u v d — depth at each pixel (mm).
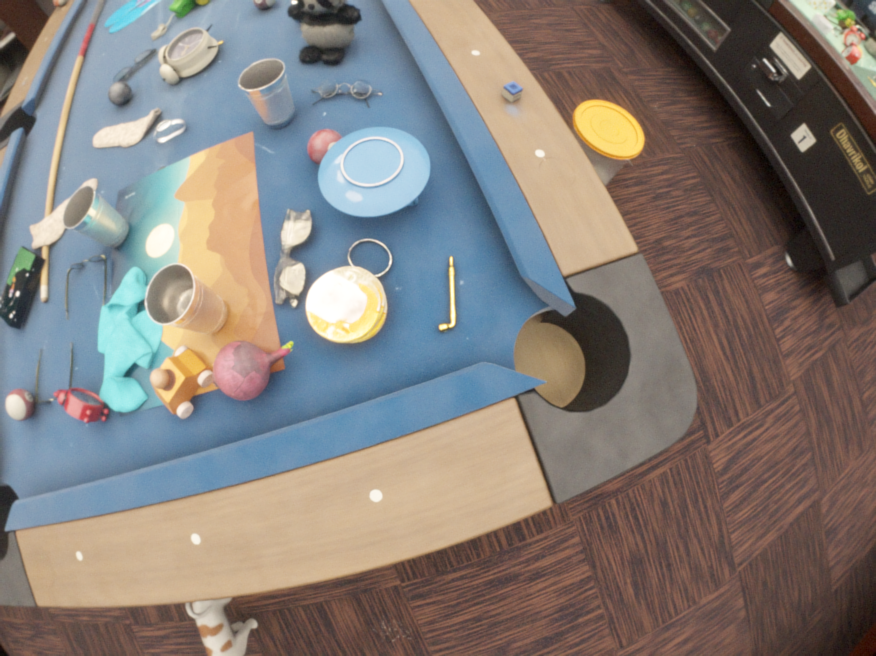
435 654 981
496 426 410
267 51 613
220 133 556
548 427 409
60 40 644
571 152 507
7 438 402
